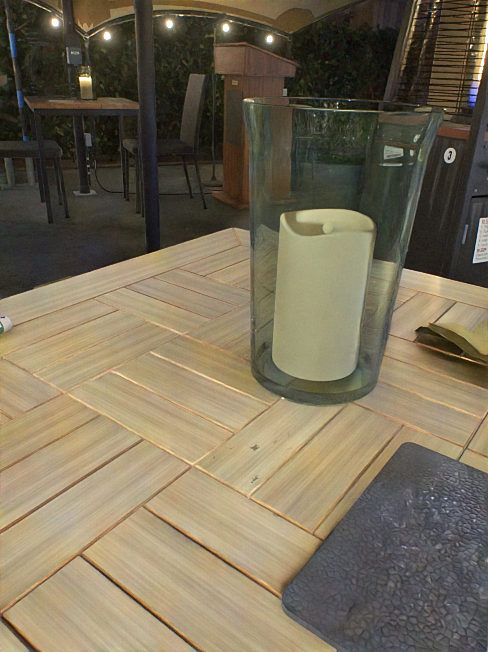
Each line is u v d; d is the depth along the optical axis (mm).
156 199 2608
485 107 1318
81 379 452
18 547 295
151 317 567
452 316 599
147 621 258
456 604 268
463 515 322
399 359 504
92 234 3376
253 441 386
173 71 5486
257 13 5188
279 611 266
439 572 285
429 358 508
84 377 455
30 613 260
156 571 284
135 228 3533
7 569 282
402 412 426
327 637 250
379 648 246
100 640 249
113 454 367
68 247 3125
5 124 5089
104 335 527
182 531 310
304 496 338
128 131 5590
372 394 448
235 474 354
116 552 294
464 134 1374
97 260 2939
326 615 260
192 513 322
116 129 5825
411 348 526
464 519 320
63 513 318
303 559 294
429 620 260
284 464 369
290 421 409
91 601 267
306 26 5588
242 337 533
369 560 290
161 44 5326
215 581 280
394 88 1587
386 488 341
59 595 269
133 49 5403
